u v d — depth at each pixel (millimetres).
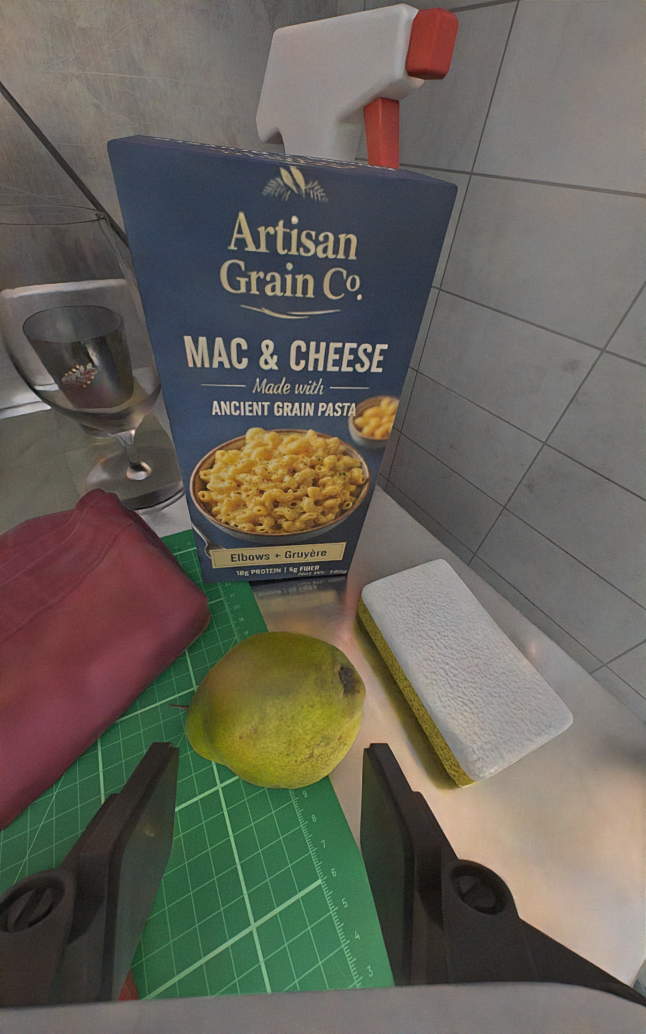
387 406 164
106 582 220
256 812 166
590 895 156
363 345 142
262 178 103
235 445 167
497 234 360
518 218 341
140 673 188
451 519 559
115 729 186
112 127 373
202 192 104
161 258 113
